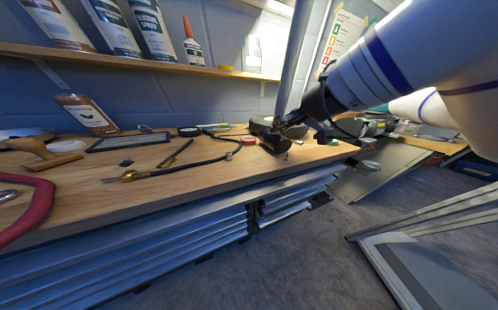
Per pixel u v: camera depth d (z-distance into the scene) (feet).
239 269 2.134
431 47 0.269
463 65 0.281
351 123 1.673
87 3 0.769
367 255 2.155
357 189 3.137
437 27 0.250
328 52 1.861
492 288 2.059
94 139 1.155
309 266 2.216
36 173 0.685
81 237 0.577
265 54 1.548
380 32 0.317
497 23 0.217
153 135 1.264
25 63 0.942
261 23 1.332
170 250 0.908
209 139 1.292
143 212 0.581
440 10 0.240
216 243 1.475
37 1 0.704
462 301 1.483
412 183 4.595
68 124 1.265
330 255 2.384
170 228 0.667
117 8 0.845
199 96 1.573
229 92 1.686
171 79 1.350
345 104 0.469
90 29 0.955
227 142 1.237
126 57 0.942
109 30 0.859
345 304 1.827
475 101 0.315
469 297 1.516
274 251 2.403
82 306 1.011
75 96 0.976
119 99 1.291
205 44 1.269
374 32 0.332
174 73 1.326
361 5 1.607
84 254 0.525
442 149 1.773
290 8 1.295
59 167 0.744
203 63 1.237
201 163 0.820
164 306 1.734
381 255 2.100
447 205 1.300
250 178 0.768
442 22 0.244
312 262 2.271
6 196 0.512
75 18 0.901
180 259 1.321
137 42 1.087
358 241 2.345
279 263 2.235
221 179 0.710
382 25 0.318
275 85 1.887
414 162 2.105
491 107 0.301
